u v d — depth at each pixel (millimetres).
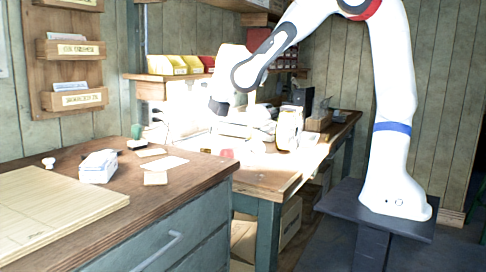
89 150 1064
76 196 686
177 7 1554
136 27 1247
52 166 891
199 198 887
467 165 2569
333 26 2824
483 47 2360
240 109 2198
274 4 2035
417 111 2661
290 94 3021
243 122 1687
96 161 825
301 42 2980
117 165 937
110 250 626
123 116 1354
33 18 950
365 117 2861
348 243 2401
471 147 2531
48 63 1015
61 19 1031
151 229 722
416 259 2217
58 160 954
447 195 2681
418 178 2761
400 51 896
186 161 995
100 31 1190
